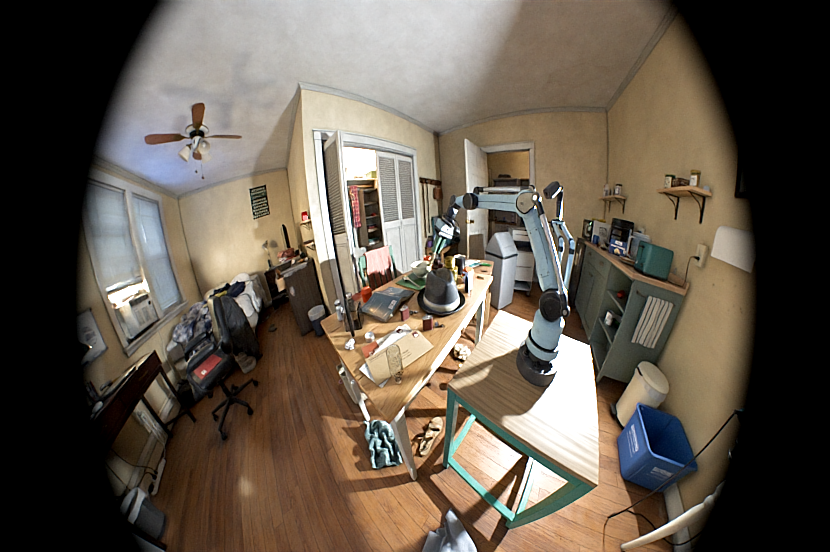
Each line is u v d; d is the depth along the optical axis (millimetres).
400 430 439
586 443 190
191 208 1067
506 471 607
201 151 474
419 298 804
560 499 185
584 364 360
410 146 2487
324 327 662
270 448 667
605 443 431
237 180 1776
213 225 1532
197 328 793
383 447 806
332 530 410
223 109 562
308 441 794
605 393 664
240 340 1066
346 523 454
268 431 764
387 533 441
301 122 1152
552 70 827
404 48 945
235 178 1723
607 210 1270
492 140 2340
